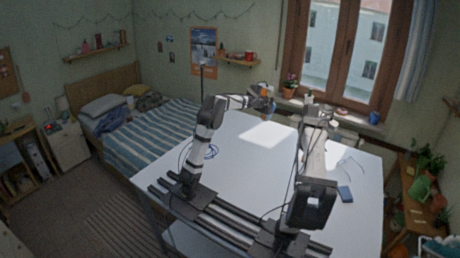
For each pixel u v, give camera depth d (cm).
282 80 178.9
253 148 130.4
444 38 100.0
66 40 198.2
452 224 73.2
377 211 84.0
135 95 274.0
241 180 106.0
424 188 96.5
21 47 151.6
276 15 170.8
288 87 182.2
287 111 203.4
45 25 168.3
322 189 41.5
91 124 214.2
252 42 194.5
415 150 144.3
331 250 67.2
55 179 195.9
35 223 139.3
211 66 232.4
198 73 246.7
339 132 170.1
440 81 113.5
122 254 137.1
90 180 204.7
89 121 219.0
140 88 282.3
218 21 203.8
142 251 142.9
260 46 191.9
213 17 204.8
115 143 177.4
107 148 181.1
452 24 91.5
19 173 172.2
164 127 204.6
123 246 143.8
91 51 225.5
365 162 117.9
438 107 120.8
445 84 111.4
